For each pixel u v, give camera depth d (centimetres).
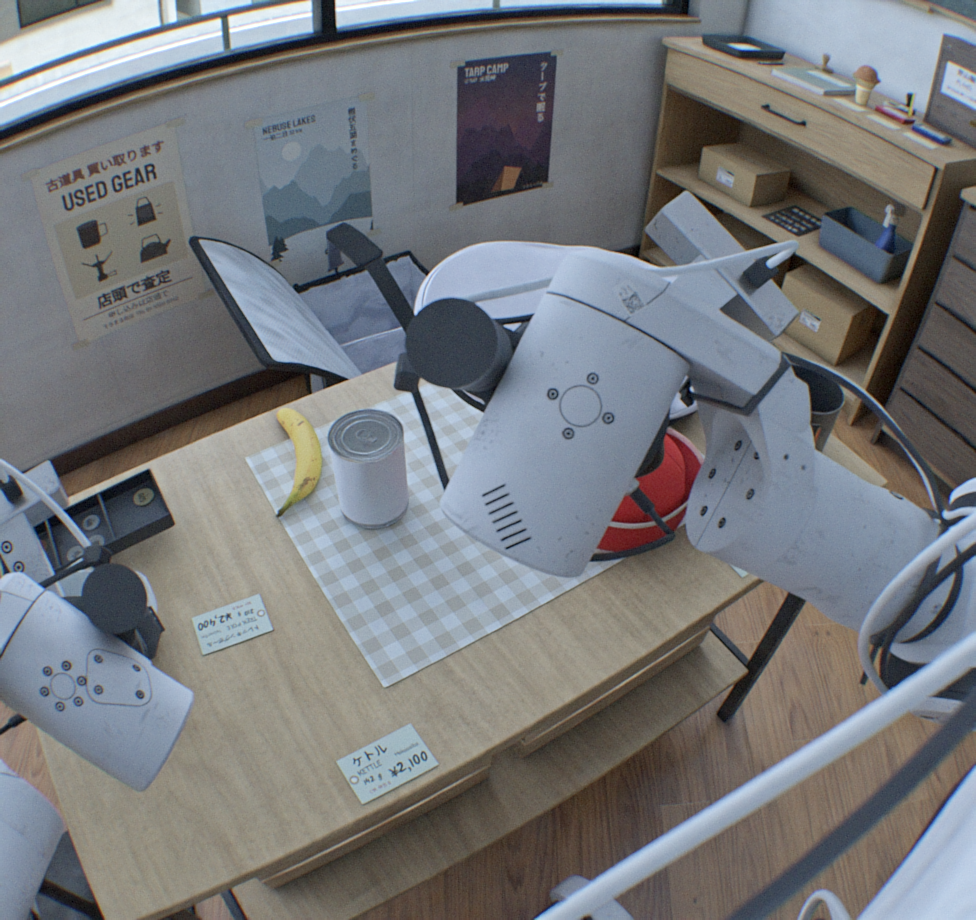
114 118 134.0
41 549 40.5
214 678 69.5
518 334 34.8
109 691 31.1
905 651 34.4
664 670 128.5
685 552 83.1
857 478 31.9
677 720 121.6
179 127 145.5
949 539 19.1
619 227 252.1
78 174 137.2
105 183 143.0
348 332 204.7
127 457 189.7
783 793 131.9
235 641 72.6
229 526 83.2
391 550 81.9
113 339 170.5
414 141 185.4
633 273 26.4
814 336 216.1
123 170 143.8
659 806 131.0
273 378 209.7
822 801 130.2
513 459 27.6
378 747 65.6
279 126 160.5
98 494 78.4
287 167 169.5
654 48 205.1
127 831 57.0
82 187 139.9
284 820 59.9
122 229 153.3
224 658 71.2
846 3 178.4
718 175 221.2
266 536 82.5
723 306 38.3
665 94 212.6
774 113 176.7
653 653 75.0
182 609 74.9
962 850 5.6
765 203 218.8
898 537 31.0
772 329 36.7
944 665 9.8
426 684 70.7
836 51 192.3
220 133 152.8
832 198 221.9
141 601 32.5
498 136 198.9
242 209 170.1
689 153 236.4
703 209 37.1
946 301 160.9
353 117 170.3
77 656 30.8
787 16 199.9
